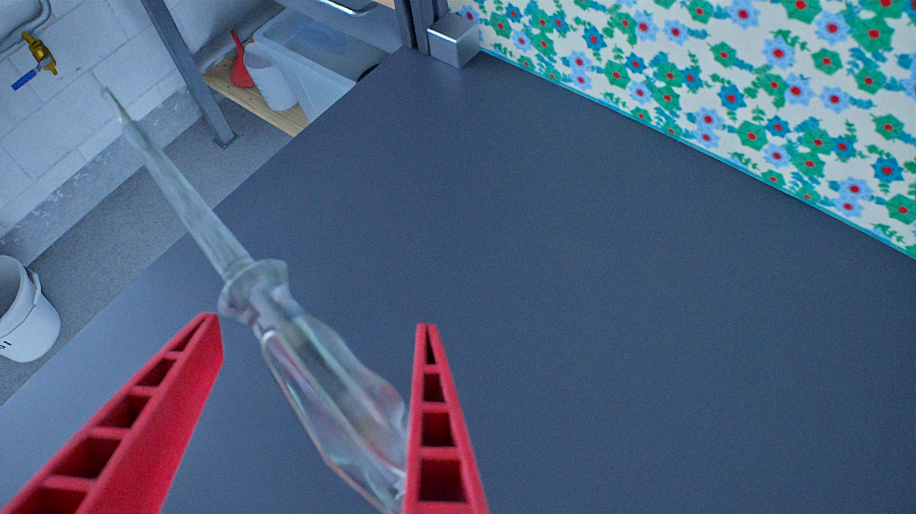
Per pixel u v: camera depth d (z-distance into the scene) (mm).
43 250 1736
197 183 1810
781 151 506
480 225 546
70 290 1651
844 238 502
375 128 621
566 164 573
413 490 100
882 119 424
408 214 560
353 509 428
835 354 450
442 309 506
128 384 120
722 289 490
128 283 1643
